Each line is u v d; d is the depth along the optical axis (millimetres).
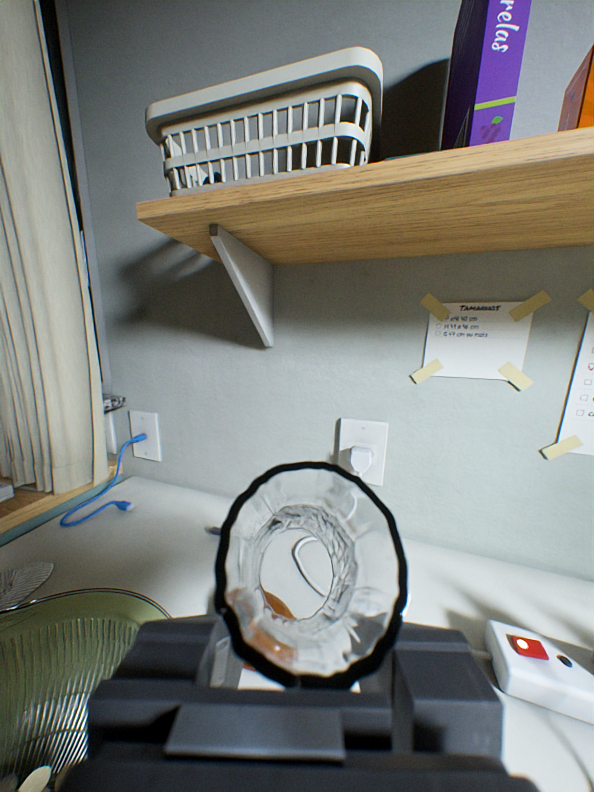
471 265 366
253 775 53
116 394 623
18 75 350
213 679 87
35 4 342
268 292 434
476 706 69
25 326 411
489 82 195
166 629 86
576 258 331
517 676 246
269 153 419
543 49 306
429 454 430
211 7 406
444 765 59
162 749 60
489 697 70
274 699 66
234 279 345
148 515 497
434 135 352
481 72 196
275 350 479
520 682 246
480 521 425
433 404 414
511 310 359
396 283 398
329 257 395
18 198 371
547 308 349
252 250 371
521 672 247
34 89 361
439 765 59
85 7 468
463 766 58
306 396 477
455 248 344
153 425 594
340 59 211
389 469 455
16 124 356
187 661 78
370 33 352
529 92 316
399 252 365
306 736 59
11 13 338
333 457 483
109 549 416
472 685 73
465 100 229
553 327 351
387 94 359
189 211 267
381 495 468
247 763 56
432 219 267
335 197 231
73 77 504
